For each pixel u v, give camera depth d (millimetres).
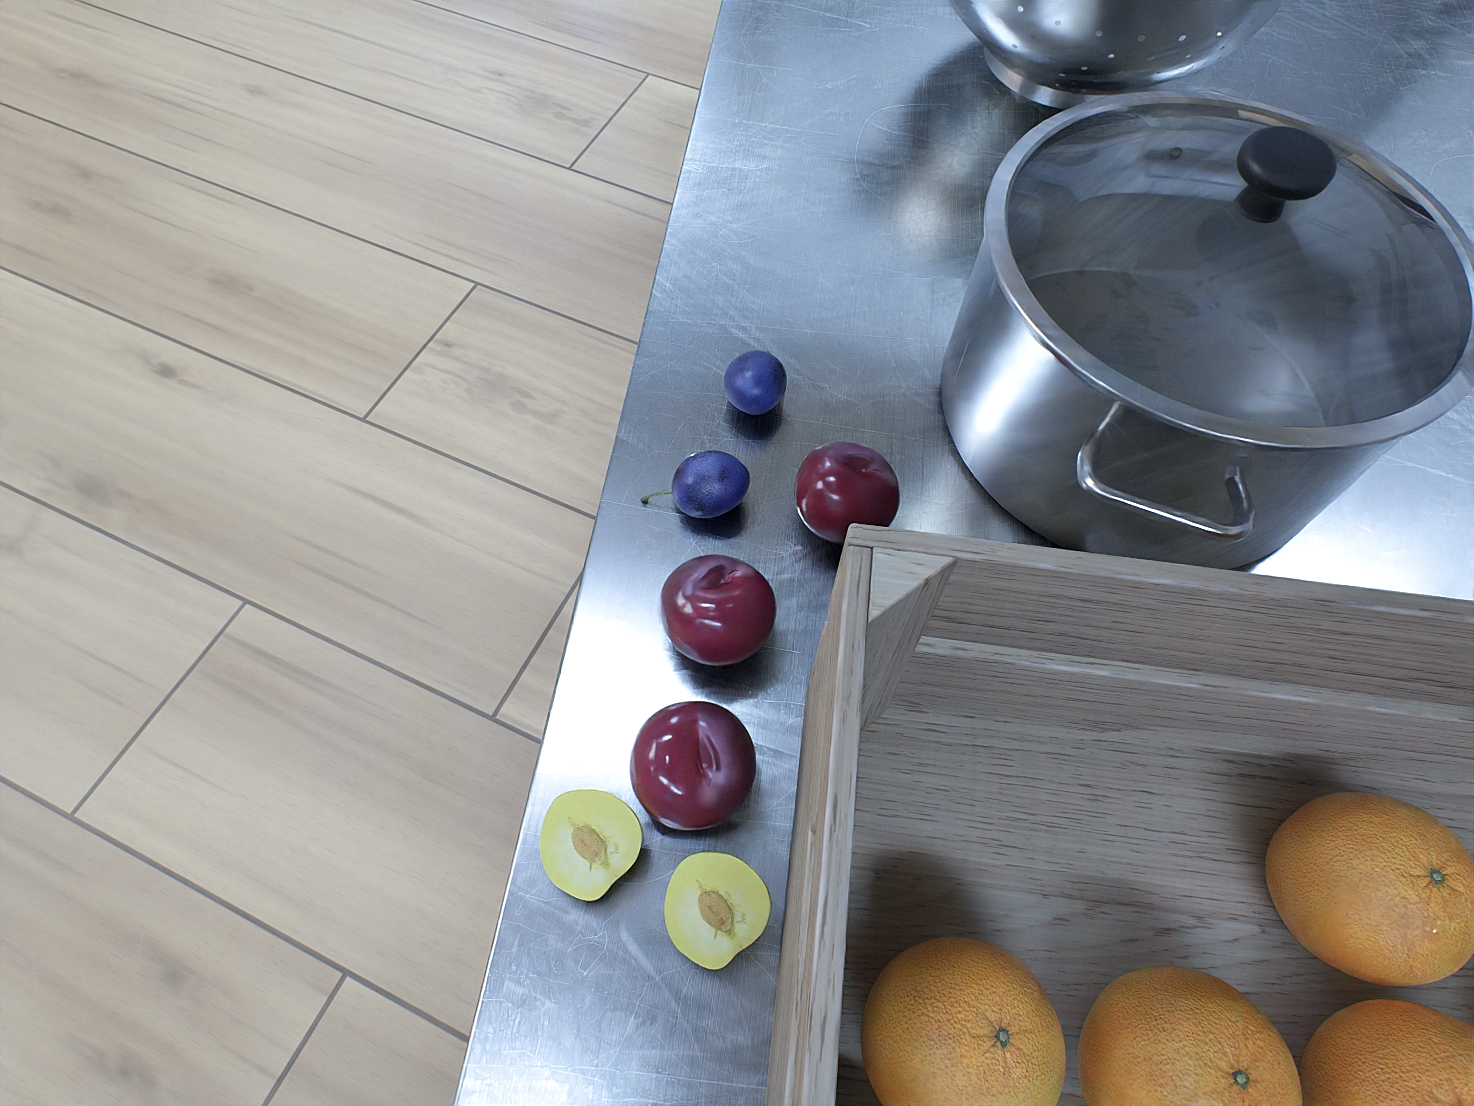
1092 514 480
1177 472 431
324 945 609
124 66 1062
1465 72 751
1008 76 725
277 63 1072
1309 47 763
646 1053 391
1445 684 354
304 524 768
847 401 567
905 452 549
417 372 850
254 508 774
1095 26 599
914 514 528
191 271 906
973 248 636
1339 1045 351
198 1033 582
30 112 1018
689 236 635
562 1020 396
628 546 513
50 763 664
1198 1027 332
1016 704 426
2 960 600
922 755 450
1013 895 418
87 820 645
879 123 701
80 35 1089
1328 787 447
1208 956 408
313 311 884
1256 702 390
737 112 703
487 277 912
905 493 535
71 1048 577
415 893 627
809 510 486
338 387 840
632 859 411
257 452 802
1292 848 390
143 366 846
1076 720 434
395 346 865
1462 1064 328
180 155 989
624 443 547
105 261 910
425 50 1091
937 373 580
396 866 635
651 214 962
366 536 763
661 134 1026
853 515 477
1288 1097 324
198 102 1034
